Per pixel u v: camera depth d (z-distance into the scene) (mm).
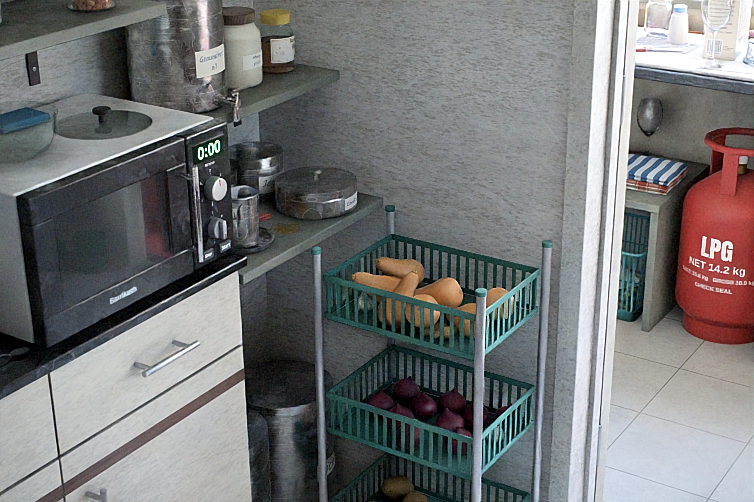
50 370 1940
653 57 3611
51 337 1947
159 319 2166
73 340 2001
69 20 2081
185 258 2181
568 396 2674
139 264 2096
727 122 3989
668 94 4067
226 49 2535
